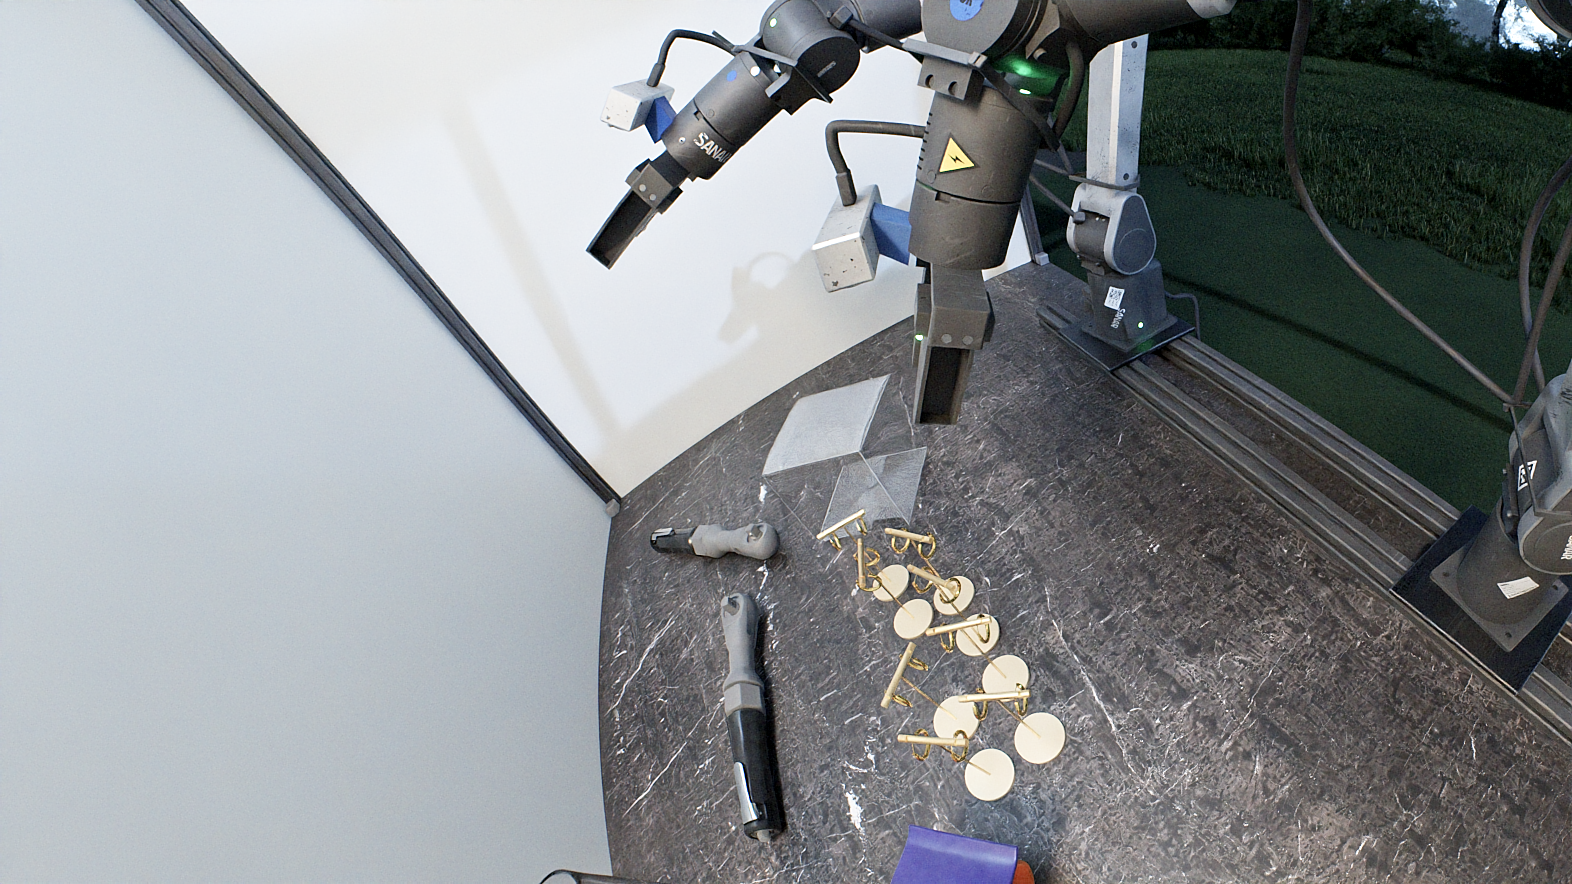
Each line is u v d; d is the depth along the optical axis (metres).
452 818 0.140
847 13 0.231
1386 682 0.400
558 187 0.313
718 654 0.411
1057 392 0.641
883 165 0.626
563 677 0.321
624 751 0.331
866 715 0.384
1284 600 0.451
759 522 0.524
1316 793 0.348
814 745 0.363
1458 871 0.304
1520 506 0.310
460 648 0.205
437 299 0.244
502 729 0.217
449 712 0.173
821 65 0.250
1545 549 0.291
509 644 0.263
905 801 0.341
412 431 0.205
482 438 0.301
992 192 0.220
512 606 0.285
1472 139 4.668
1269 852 0.323
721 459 0.604
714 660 0.407
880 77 0.539
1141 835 0.333
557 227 0.335
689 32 0.195
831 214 0.210
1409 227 2.832
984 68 0.165
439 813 0.133
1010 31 0.160
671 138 0.218
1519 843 0.311
